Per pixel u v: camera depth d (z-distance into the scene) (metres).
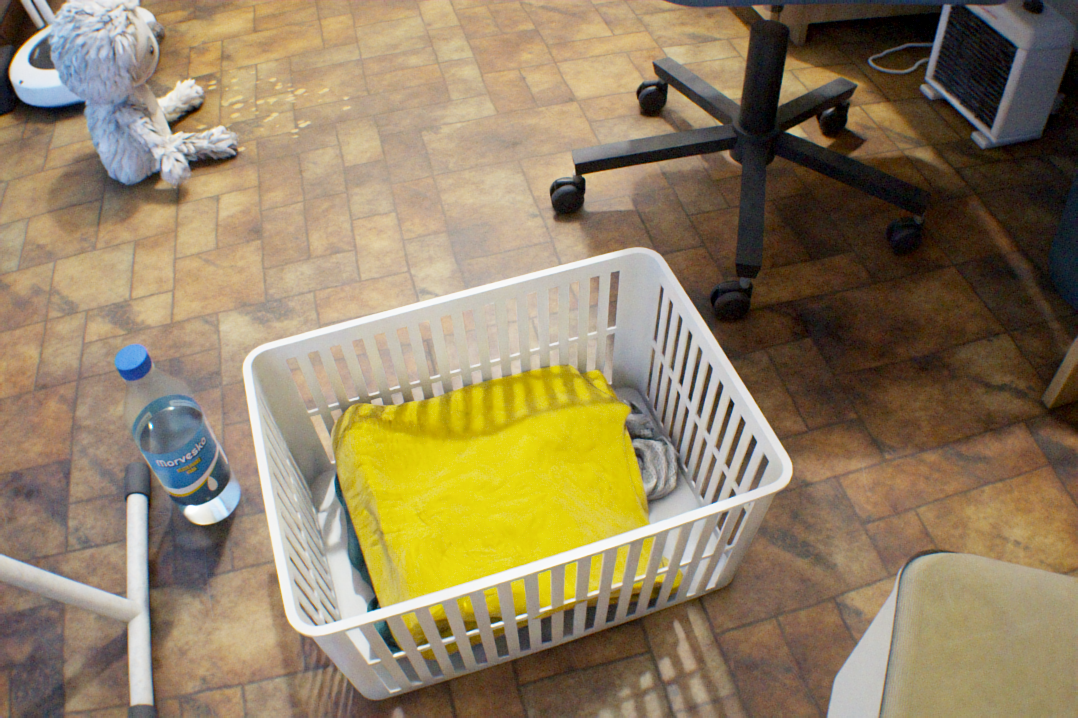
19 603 0.930
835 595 0.930
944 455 1.044
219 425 1.101
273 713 0.856
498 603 0.811
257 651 0.901
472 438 0.984
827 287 1.237
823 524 0.989
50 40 1.258
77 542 0.987
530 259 1.287
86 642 0.902
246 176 1.442
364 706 0.862
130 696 0.840
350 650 0.742
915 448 1.053
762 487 0.769
